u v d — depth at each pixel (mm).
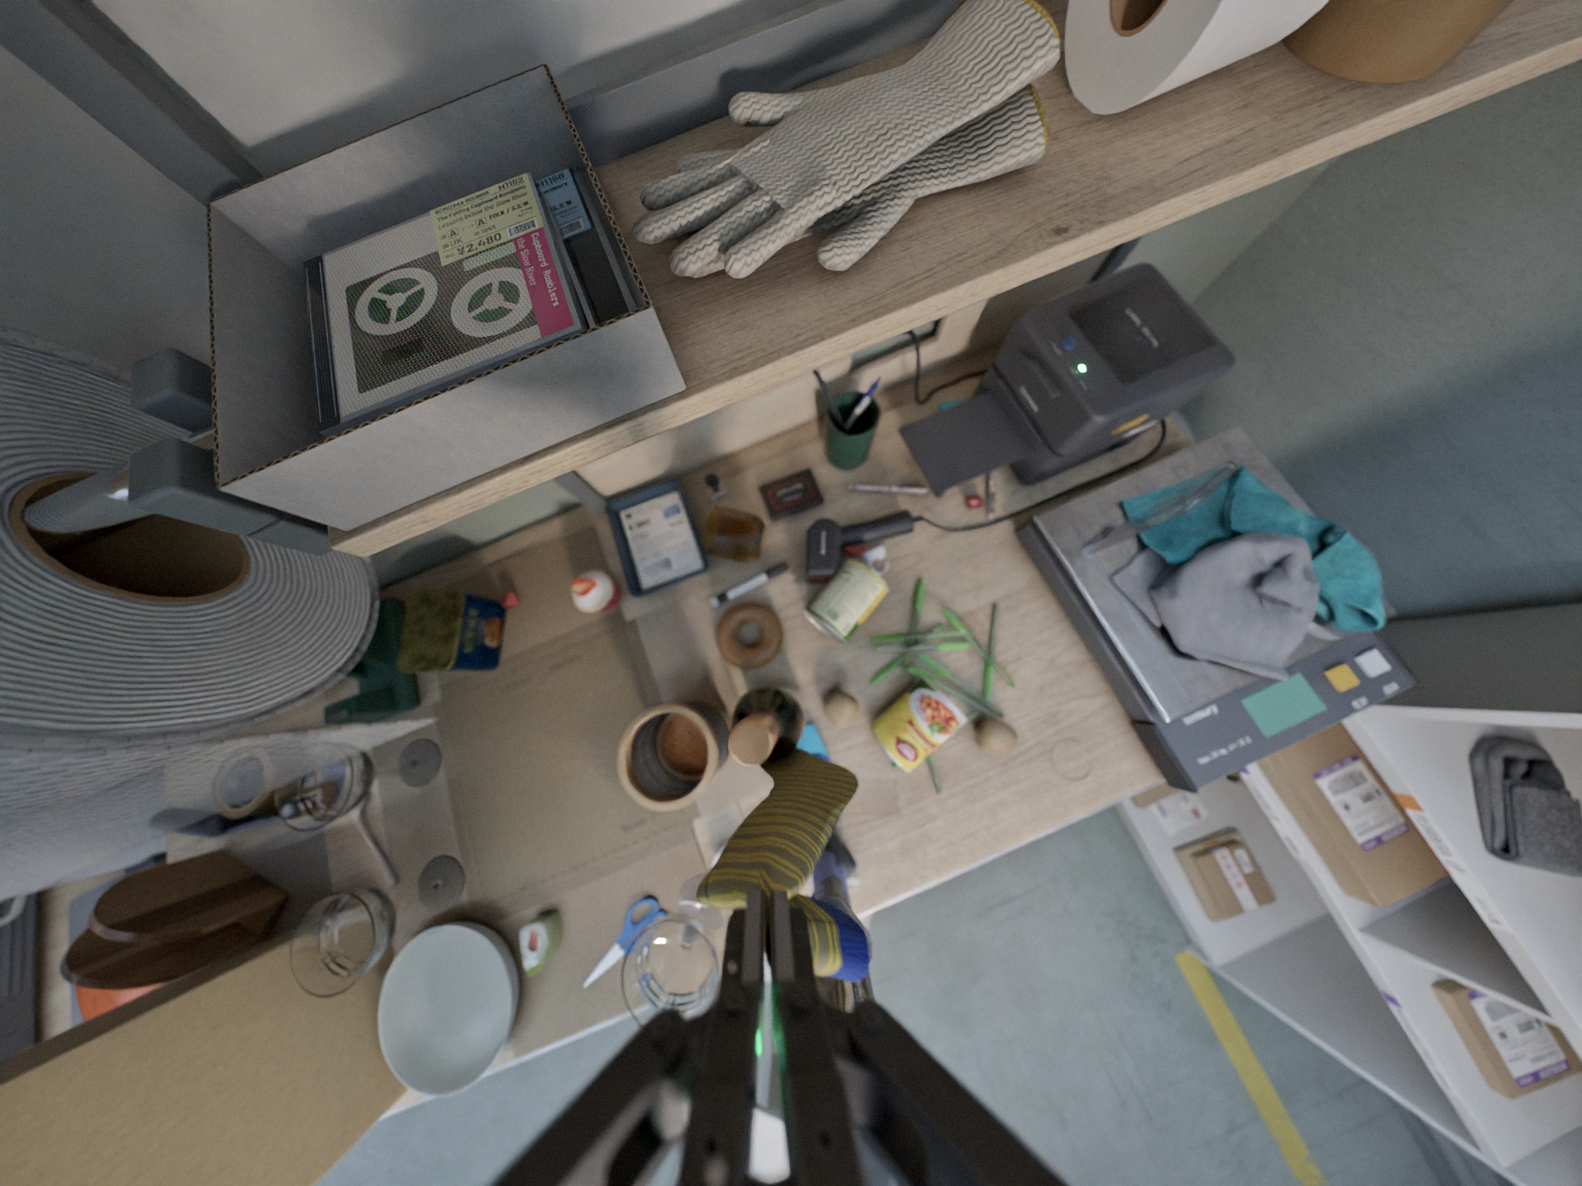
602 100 236
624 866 525
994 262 219
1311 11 204
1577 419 517
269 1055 393
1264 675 446
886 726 481
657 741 542
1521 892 510
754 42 239
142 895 478
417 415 170
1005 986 1183
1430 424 632
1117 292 477
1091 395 451
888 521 557
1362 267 633
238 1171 348
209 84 209
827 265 213
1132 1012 1143
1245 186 231
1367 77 226
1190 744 466
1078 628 531
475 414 180
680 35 258
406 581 653
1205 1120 1072
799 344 217
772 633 551
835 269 214
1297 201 668
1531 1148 607
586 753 563
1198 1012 1129
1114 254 564
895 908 1254
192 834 547
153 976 450
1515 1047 620
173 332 290
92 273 250
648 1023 95
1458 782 544
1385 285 620
